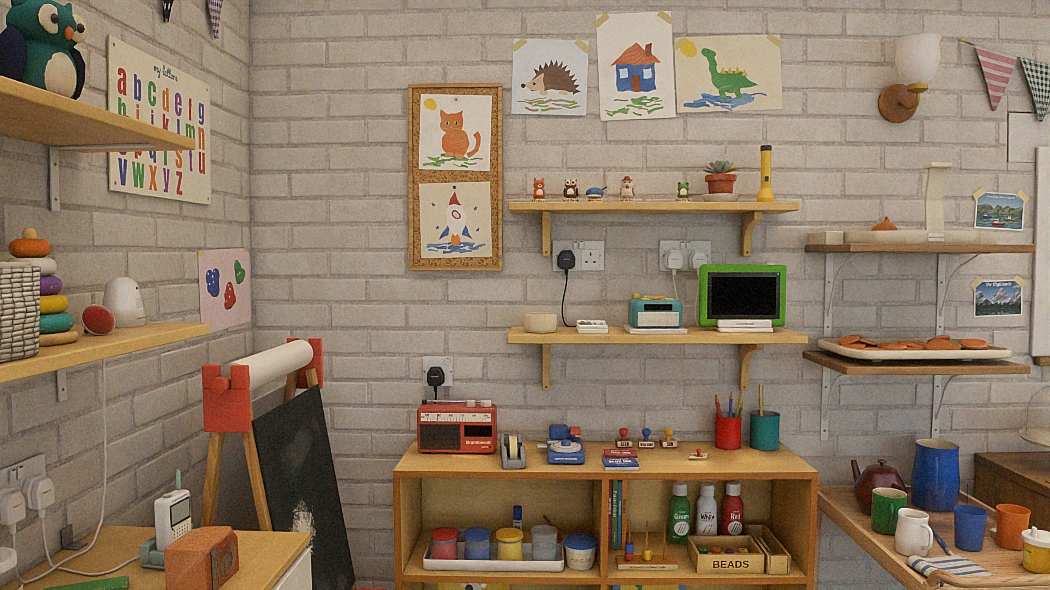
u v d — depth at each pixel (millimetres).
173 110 1553
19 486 1070
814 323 1973
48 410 1155
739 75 1937
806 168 1950
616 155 1963
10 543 1059
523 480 2018
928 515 1549
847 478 1997
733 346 1984
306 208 1997
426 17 1956
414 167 1969
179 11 1584
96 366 1294
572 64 1950
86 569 1103
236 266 1904
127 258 1395
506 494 2022
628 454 1812
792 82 1936
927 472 1821
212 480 1344
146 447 1458
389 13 1961
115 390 1351
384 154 1983
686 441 1995
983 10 1907
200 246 1703
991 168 1933
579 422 2010
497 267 1973
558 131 1965
